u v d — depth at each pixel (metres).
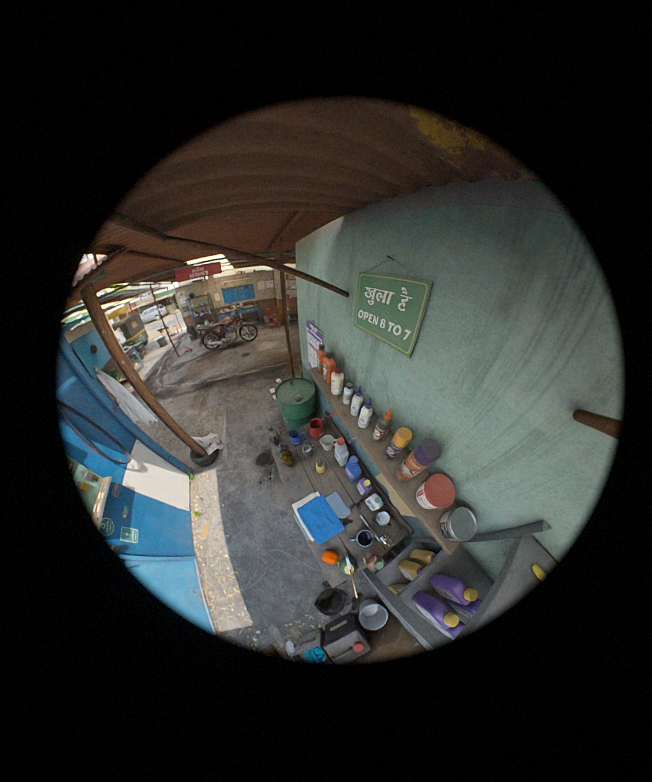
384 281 0.409
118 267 0.623
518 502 0.184
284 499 1.355
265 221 0.923
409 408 0.488
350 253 0.496
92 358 0.353
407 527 0.620
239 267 4.421
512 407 0.210
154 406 0.943
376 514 0.684
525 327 0.161
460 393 0.317
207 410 2.173
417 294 0.335
